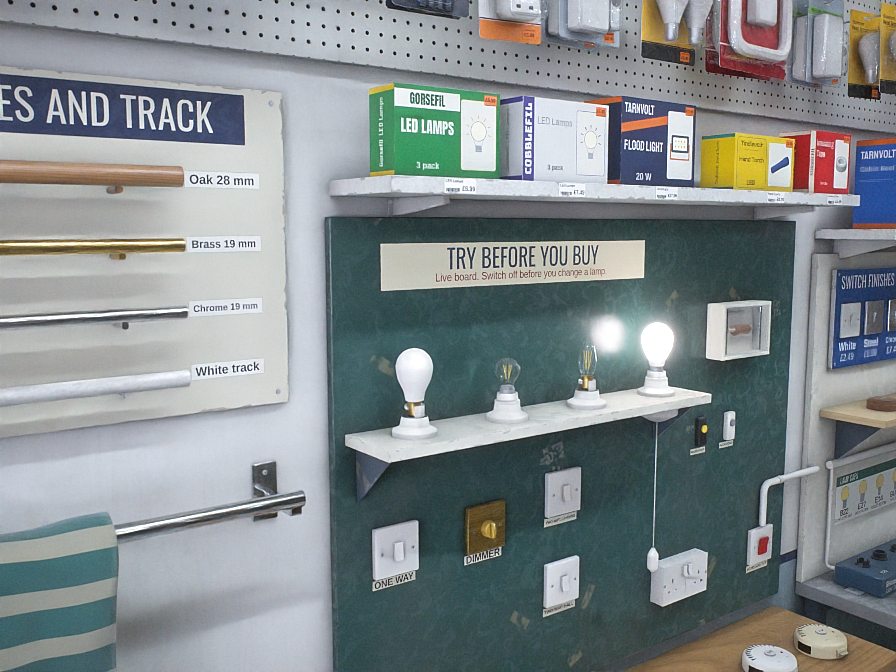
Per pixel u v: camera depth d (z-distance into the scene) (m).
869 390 2.335
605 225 1.682
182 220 1.205
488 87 1.509
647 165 1.530
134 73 1.160
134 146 1.158
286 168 1.302
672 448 1.867
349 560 1.411
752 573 2.091
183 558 1.265
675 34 1.503
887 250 2.359
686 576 1.882
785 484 2.174
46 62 1.095
